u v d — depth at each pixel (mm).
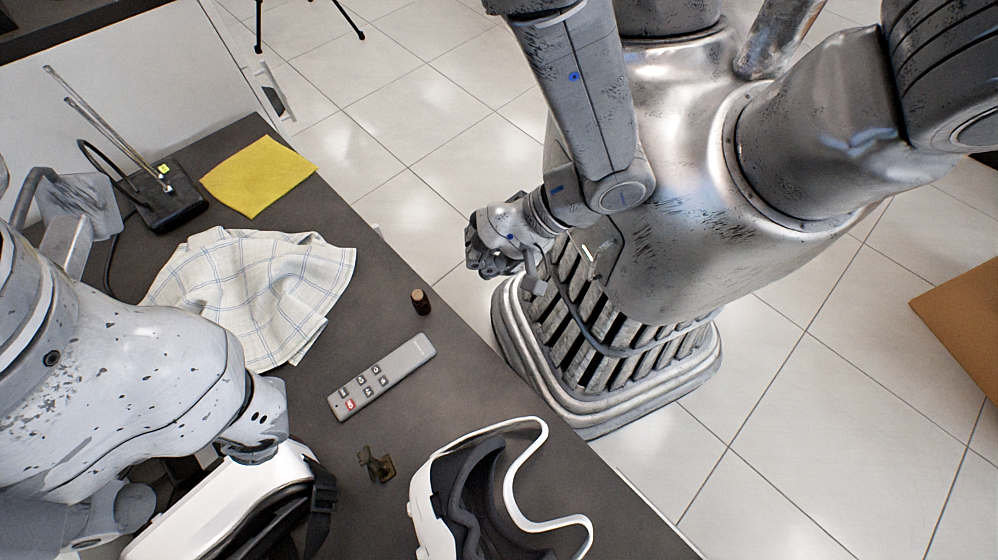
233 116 895
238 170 801
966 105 223
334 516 513
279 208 757
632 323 682
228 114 885
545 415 578
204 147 834
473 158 1574
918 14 245
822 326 1241
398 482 533
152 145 819
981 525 982
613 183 381
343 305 660
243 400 152
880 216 1461
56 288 104
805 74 320
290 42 1942
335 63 1863
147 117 784
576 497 528
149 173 683
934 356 1197
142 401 119
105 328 116
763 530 973
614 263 516
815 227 381
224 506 424
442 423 571
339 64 1860
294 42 1942
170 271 644
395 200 1466
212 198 767
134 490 184
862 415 1110
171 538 411
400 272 692
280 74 1819
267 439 182
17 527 104
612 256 512
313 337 630
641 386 925
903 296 1296
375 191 1485
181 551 406
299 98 1738
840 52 306
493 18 2067
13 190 709
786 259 434
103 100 721
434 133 1641
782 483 1024
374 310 656
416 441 559
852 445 1071
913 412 1115
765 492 1014
